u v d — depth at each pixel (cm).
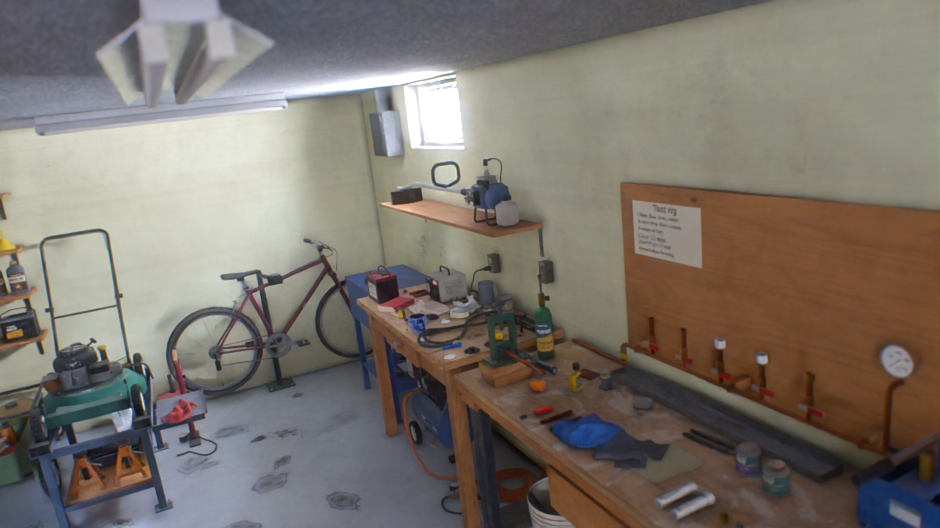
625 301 262.3
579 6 145.7
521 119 305.6
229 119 479.1
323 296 499.0
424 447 398.4
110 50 81.1
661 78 219.0
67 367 356.6
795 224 181.1
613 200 256.0
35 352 450.6
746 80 188.4
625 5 152.5
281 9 107.6
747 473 182.7
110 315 467.4
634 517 173.8
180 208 475.3
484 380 267.4
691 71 206.5
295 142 502.4
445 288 368.0
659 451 199.5
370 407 461.5
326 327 539.0
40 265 442.9
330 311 538.1
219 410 483.9
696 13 187.3
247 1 97.5
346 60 215.4
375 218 540.8
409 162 450.0
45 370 455.2
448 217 348.8
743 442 185.2
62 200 442.0
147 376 419.6
